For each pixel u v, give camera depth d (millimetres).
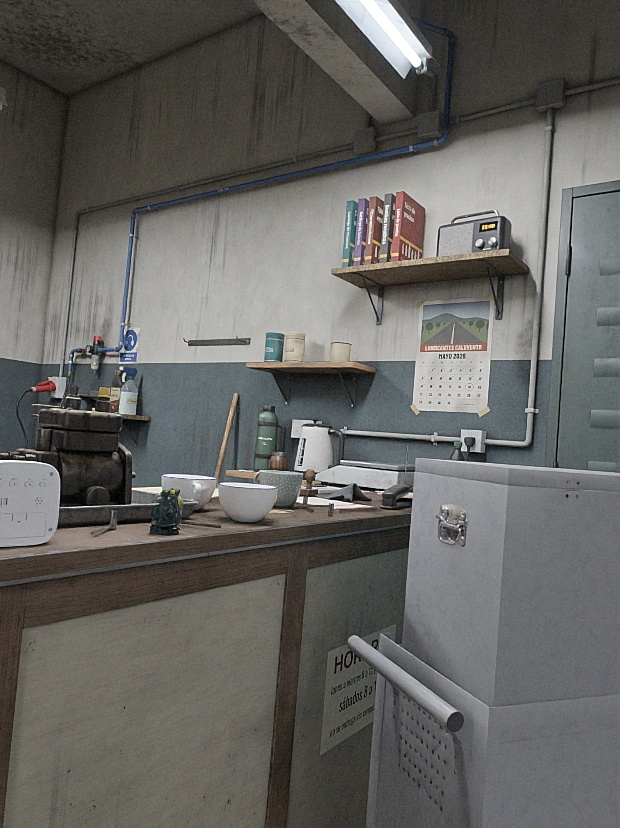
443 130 2380
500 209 2285
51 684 771
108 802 848
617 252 2044
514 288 2230
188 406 3145
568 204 2146
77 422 999
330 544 1262
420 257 2421
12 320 3786
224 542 986
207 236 3168
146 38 3355
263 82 3031
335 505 1471
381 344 2528
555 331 2136
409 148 2464
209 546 959
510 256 2033
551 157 2193
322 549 1239
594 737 951
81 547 779
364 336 2577
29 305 3870
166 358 3270
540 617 915
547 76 2225
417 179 2495
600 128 2106
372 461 2319
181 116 3363
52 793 778
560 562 930
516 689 897
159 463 3234
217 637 1010
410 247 2349
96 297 3669
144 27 3264
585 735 944
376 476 2080
